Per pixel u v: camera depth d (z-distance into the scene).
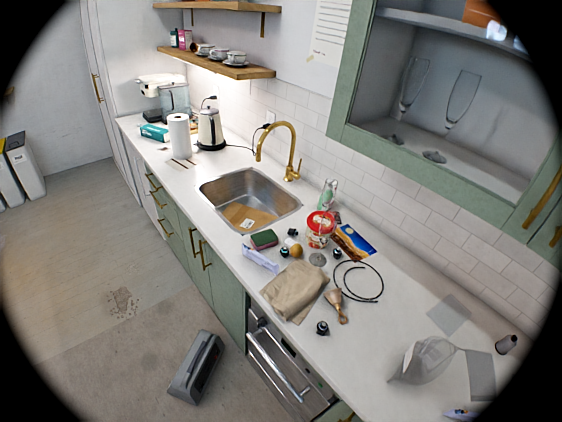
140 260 1.937
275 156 1.488
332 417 0.783
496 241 0.747
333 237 1.041
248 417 1.219
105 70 1.611
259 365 1.263
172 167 1.348
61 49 2.151
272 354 1.025
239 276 0.867
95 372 1.282
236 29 1.355
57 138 2.571
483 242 0.781
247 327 1.172
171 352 1.441
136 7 1.511
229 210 1.371
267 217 1.353
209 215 1.081
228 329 1.443
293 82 1.191
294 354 0.838
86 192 2.513
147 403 1.209
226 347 1.502
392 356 0.683
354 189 1.132
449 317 0.787
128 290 1.726
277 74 1.251
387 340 0.720
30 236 1.977
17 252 1.826
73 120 2.594
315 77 1.085
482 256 0.797
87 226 2.151
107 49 1.546
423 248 0.969
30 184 2.241
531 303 0.697
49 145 2.547
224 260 0.931
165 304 1.679
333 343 0.706
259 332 1.004
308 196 1.249
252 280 0.850
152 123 1.785
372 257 0.974
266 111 1.403
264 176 1.360
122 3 1.442
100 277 1.776
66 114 2.513
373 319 0.772
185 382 1.118
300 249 0.922
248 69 1.220
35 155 2.491
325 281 0.857
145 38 1.662
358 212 1.161
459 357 0.680
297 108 1.218
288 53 1.146
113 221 2.232
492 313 0.801
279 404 1.282
